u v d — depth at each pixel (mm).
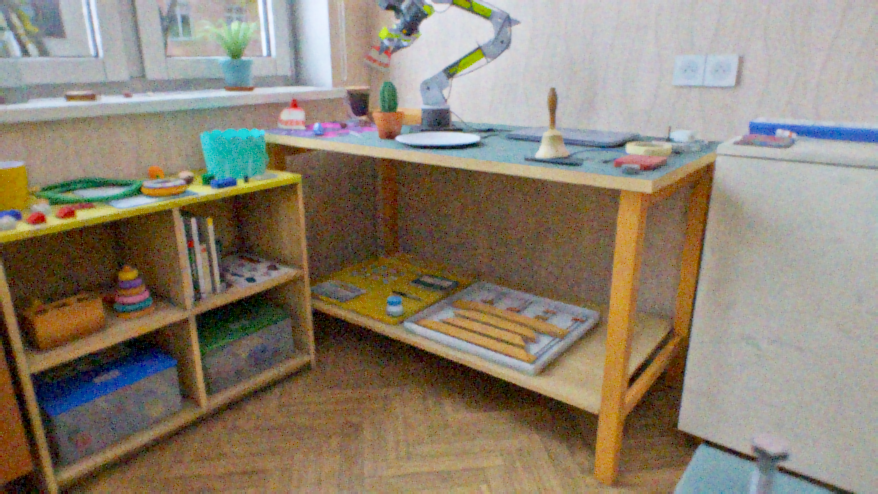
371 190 2547
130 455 1532
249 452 1545
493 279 2181
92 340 1396
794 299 1289
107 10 1755
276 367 1866
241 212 1984
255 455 1533
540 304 1949
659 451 1544
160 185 1472
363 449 1555
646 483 1429
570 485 1423
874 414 1249
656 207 1828
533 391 1821
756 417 1403
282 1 2224
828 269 1235
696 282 1735
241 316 1869
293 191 1783
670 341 1744
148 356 1622
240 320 1841
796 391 1333
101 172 1660
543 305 1942
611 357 1329
